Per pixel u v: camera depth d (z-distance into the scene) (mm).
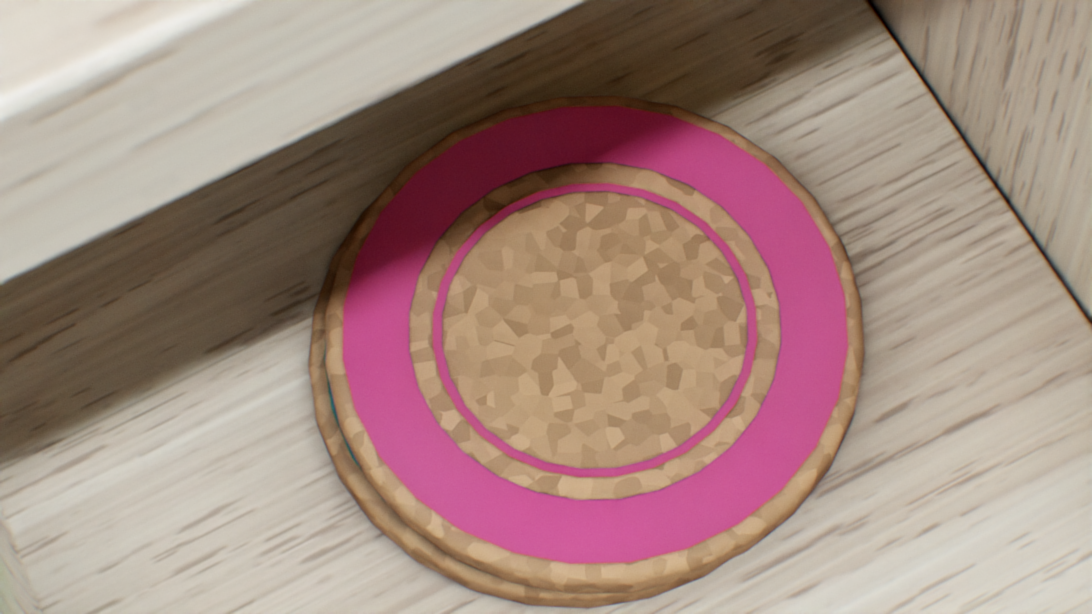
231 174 527
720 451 487
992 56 499
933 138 528
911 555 496
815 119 530
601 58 535
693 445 487
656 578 480
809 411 489
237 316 516
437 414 490
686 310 497
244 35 156
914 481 502
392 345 495
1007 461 503
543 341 495
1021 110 498
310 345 506
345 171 527
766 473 485
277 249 521
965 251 519
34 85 151
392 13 161
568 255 502
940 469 502
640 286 499
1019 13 479
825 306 497
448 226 504
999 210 522
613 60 535
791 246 501
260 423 507
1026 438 504
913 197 523
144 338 514
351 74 165
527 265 501
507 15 168
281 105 164
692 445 487
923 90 532
